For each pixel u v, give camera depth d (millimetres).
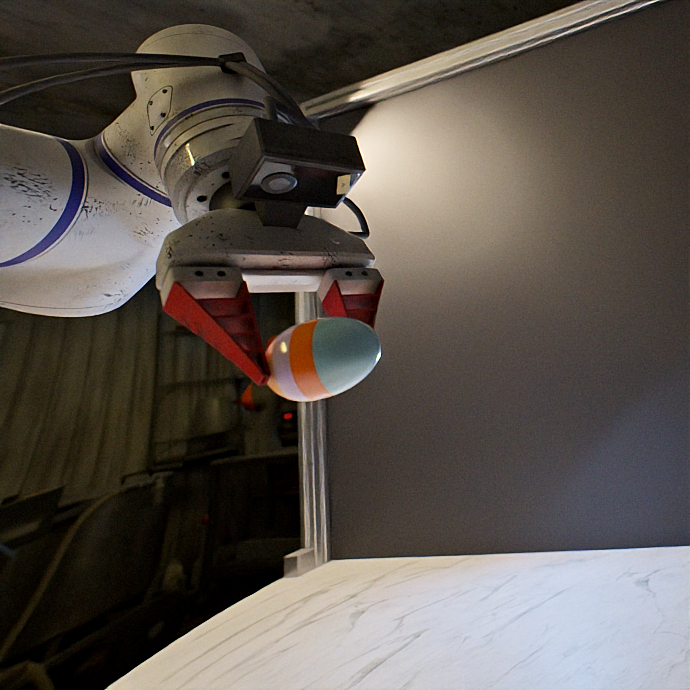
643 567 867
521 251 1142
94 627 3391
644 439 986
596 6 1157
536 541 1017
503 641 695
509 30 1211
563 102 1177
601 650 637
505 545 1035
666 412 982
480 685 609
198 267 334
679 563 860
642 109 1110
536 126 1188
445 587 907
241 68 441
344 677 685
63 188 410
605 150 1121
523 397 1079
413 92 1323
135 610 3145
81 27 1682
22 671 2490
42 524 2946
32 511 2926
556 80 1193
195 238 341
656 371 1001
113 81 1948
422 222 1242
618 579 835
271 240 375
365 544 1135
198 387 4160
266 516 4366
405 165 1289
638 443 988
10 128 412
